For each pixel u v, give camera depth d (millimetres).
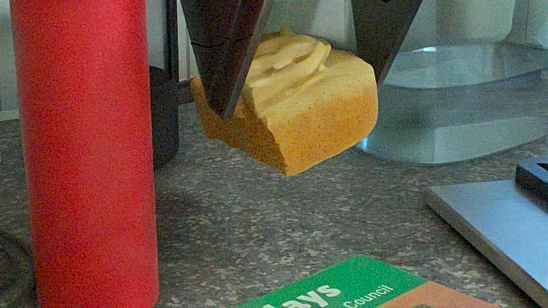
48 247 391
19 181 573
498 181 535
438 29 632
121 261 392
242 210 527
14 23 370
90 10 358
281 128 390
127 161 383
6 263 461
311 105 393
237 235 493
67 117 369
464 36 620
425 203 536
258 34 373
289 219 514
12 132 671
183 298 425
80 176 376
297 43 410
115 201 384
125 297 398
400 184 566
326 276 442
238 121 438
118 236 389
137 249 397
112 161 378
